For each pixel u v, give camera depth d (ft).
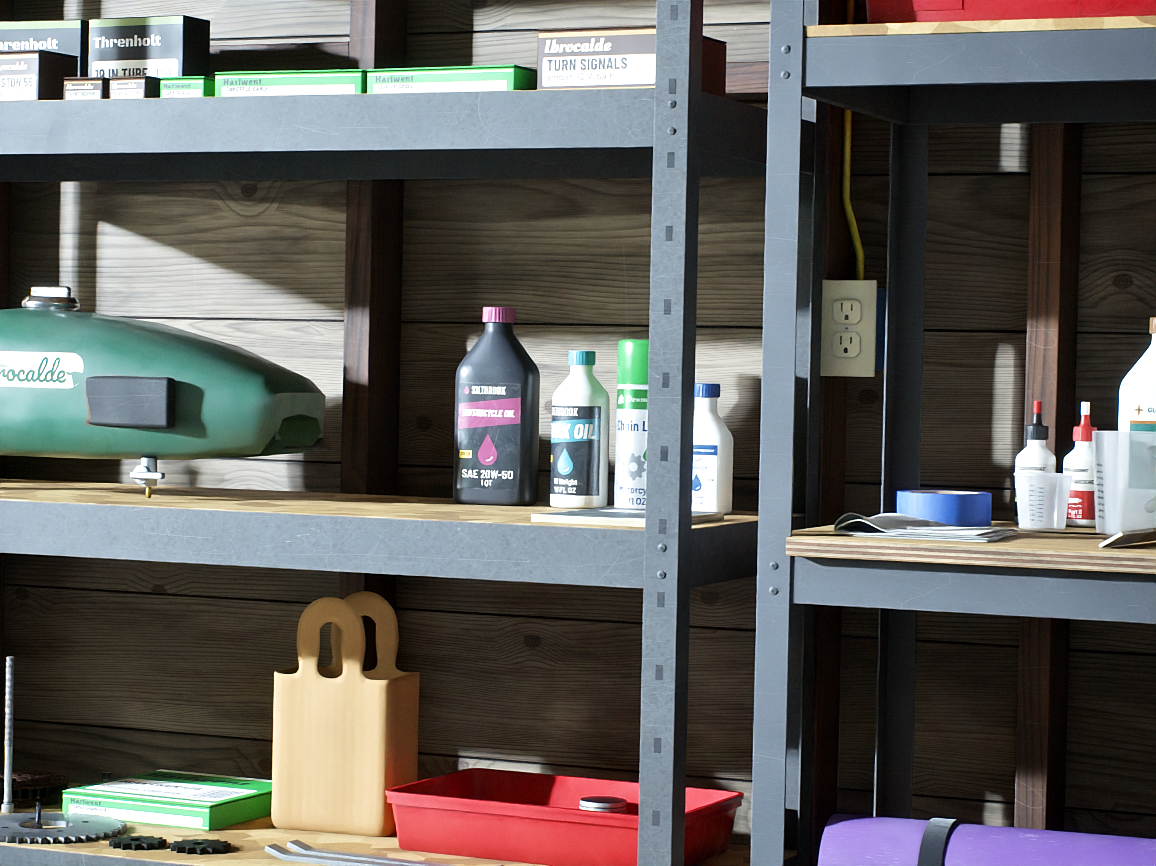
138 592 12.524
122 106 10.390
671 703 9.542
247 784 11.604
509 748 11.797
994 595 9.119
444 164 11.473
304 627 11.077
